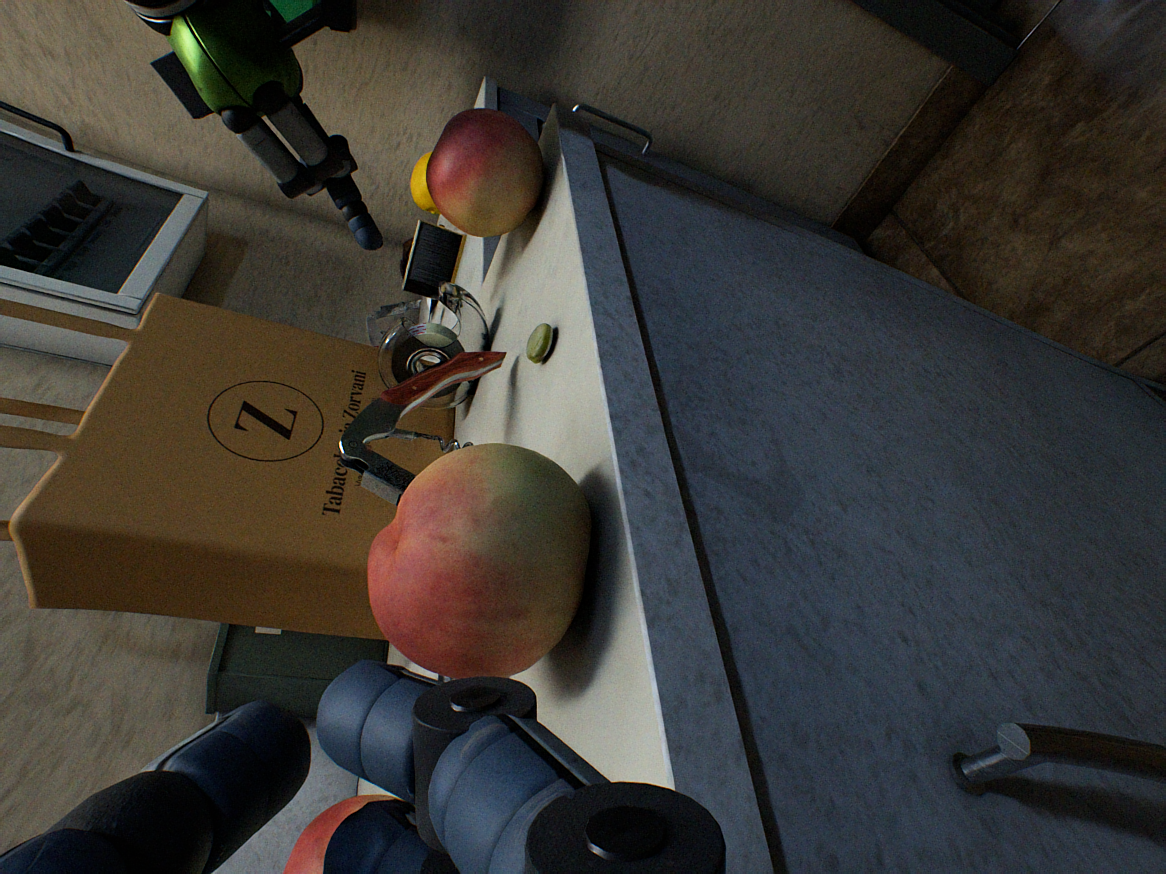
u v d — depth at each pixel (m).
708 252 0.454
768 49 1.100
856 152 1.256
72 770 0.573
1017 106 1.116
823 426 0.361
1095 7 1.057
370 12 0.993
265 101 0.375
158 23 0.362
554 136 0.453
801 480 0.317
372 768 0.086
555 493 0.224
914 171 1.289
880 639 0.265
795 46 1.100
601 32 1.054
